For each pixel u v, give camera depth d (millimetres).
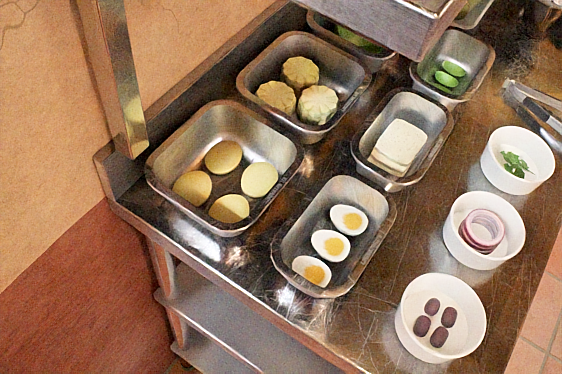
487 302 657
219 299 992
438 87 842
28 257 600
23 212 550
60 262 667
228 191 704
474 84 788
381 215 660
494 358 616
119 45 475
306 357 949
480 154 796
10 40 417
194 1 621
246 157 738
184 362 1368
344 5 252
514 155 785
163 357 1342
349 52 826
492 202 708
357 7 248
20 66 441
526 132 778
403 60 896
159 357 1309
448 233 680
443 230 703
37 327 699
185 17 623
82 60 507
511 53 945
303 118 773
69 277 707
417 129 768
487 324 640
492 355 618
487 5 981
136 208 675
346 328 618
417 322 610
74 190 613
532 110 854
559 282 1738
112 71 487
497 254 691
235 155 727
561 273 1760
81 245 692
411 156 738
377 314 632
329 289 573
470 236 676
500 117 847
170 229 664
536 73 922
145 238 860
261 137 714
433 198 739
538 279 684
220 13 689
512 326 642
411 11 233
